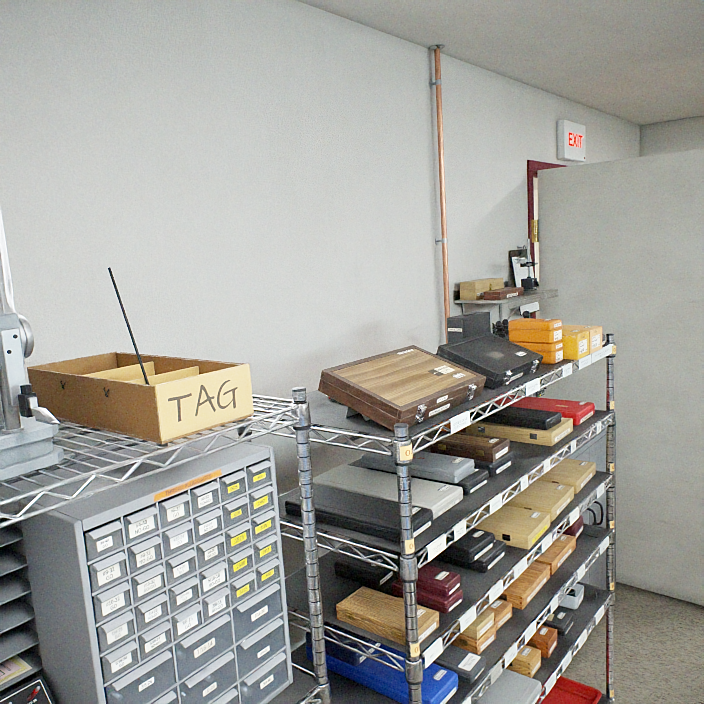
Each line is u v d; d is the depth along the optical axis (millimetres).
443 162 2561
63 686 986
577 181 3179
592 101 3722
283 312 1979
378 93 2288
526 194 3272
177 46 1638
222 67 1751
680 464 3080
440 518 1396
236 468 1105
